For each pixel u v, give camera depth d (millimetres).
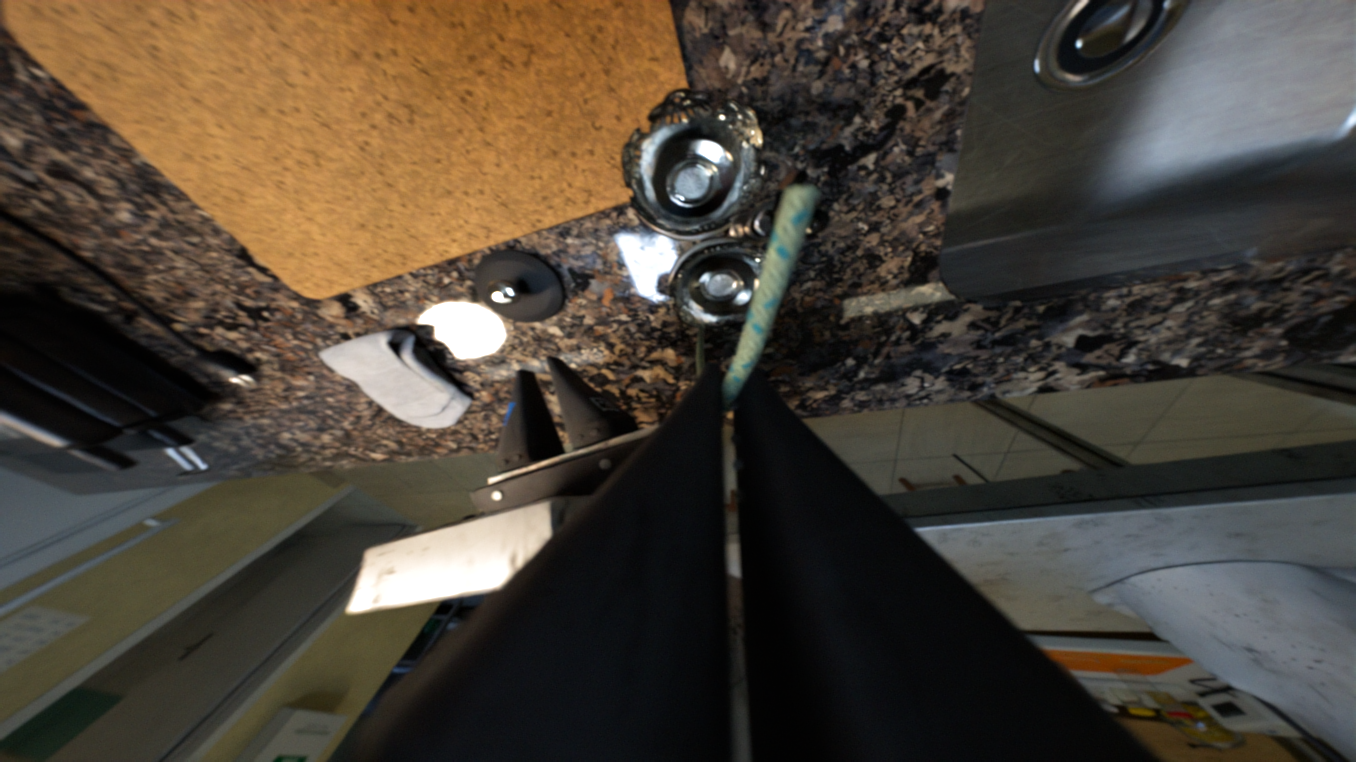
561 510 83
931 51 132
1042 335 204
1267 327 186
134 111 175
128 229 227
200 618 2434
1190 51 234
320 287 238
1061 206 302
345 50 149
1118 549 287
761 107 148
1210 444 1224
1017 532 287
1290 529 244
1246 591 266
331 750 1856
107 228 228
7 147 199
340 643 2010
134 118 178
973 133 276
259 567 2856
